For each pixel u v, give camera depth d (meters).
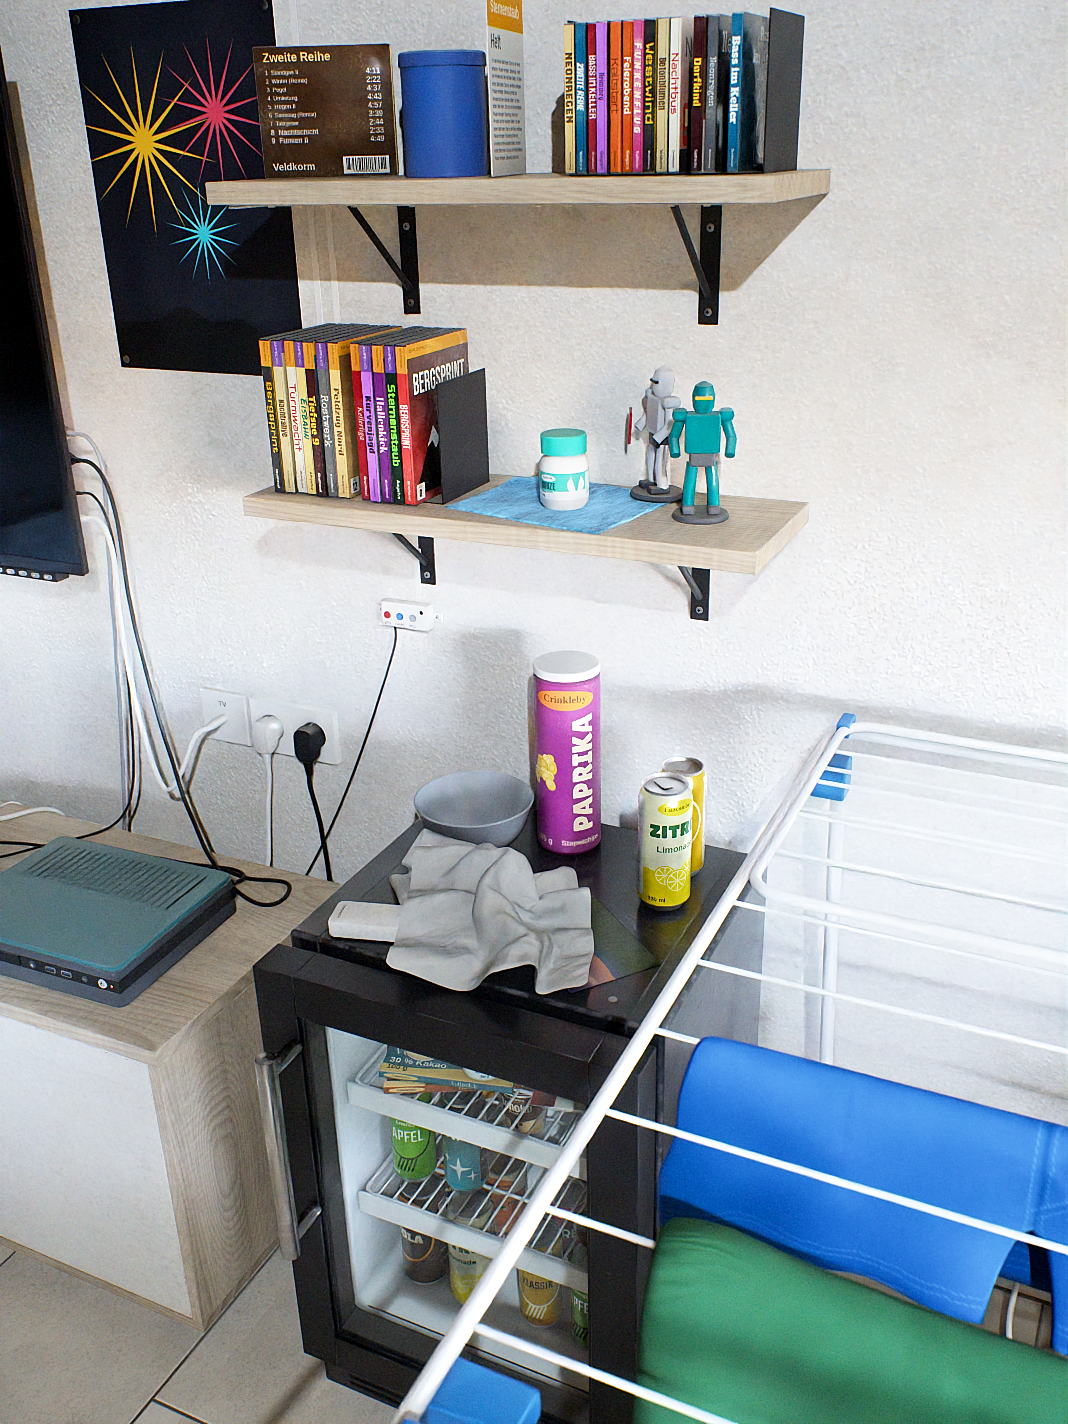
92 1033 1.528
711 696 1.524
